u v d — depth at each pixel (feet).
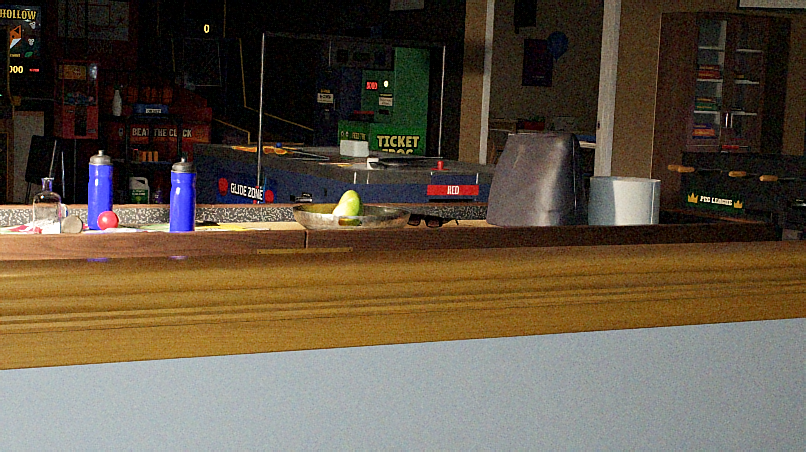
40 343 6.380
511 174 14.847
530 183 14.560
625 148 35.036
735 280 8.554
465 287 7.573
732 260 8.531
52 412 6.495
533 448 7.978
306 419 7.193
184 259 7.110
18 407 6.409
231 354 6.884
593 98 56.322
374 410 7.398
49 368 6.462
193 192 12.290
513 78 54.203
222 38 44.190
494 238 13.235
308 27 40.038
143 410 6.726
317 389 7.205
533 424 7.957
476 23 32.319
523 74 54.347
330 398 7.251
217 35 45.644
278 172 23.176
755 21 34.937
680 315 8.371
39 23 43.466
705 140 34.563
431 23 33.582
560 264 7.860
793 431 9.059
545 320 7.853
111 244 11.303
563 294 7.831
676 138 34.611
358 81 34.329
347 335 7.205
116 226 12.689
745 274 8.640
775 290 8.616
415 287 7.414
